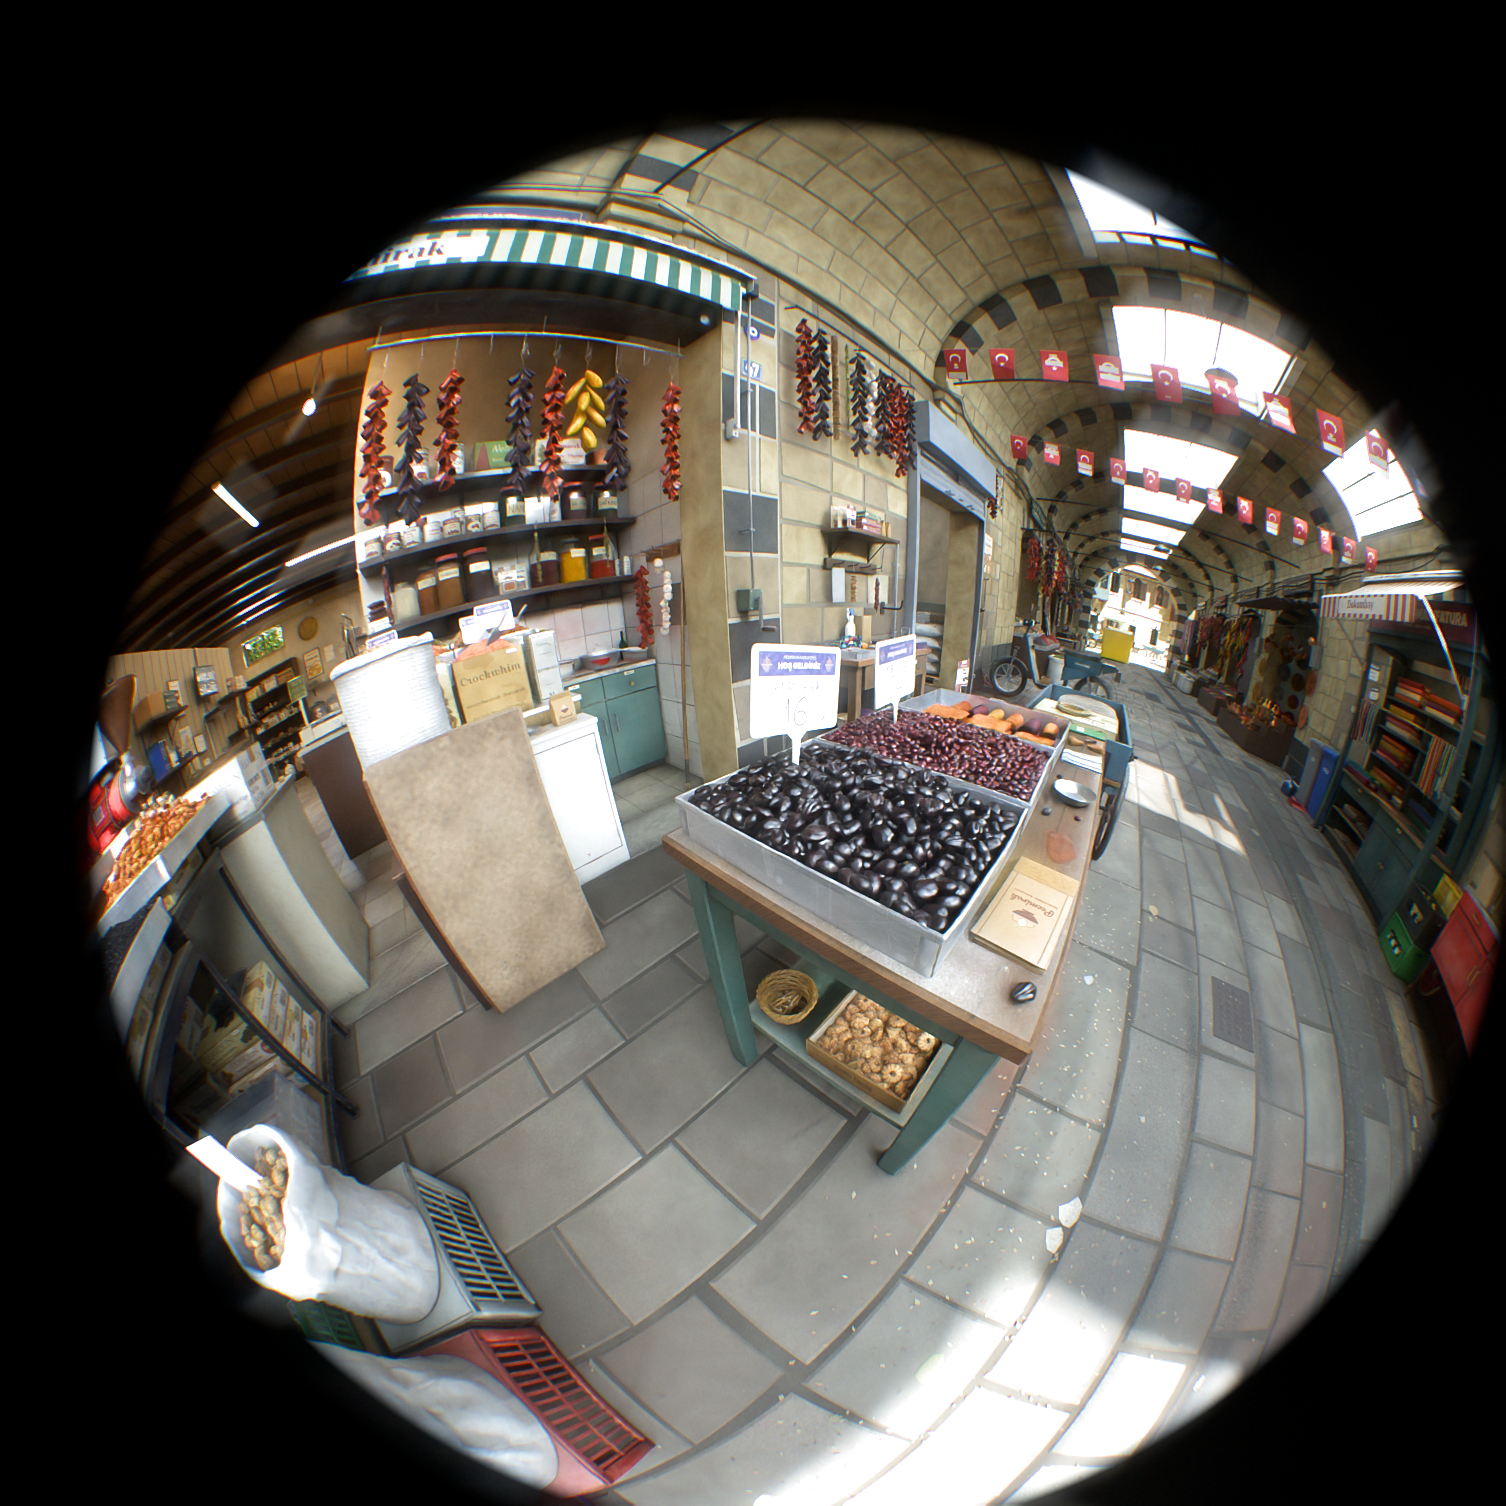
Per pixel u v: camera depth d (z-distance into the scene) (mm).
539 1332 297
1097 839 1869
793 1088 985
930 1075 819
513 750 967
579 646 2344
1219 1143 552
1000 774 692
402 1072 809
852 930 454
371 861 1816
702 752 2431
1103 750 974
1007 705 1128
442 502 1234
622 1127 855
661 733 2712
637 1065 1022
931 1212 663
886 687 788
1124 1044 963
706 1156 809
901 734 806
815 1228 653
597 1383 227
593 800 1636
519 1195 618
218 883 416
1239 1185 399
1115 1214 525
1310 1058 576
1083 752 989
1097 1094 844
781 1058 1069
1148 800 2396
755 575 1839
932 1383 270
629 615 2452
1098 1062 932
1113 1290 342
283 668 2980
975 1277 496
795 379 1376
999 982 392
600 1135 821
